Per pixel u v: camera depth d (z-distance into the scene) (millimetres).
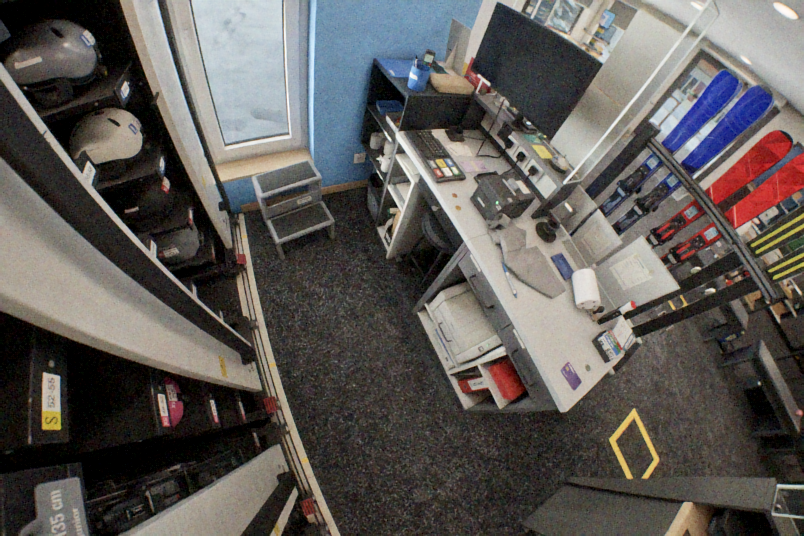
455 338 1267
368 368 1421
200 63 1004
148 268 382
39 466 417
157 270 415
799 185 483
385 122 1388
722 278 1924
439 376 1469
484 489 1161
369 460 1166
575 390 720
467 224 985
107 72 555
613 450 1350
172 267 1198
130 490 328
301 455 1113
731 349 2090
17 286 158
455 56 1265
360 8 1004
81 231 235
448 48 1295
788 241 549
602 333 828
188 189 1093
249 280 1529
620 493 872
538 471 1242
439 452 1243
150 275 384
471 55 1706
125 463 750
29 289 173
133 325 369
